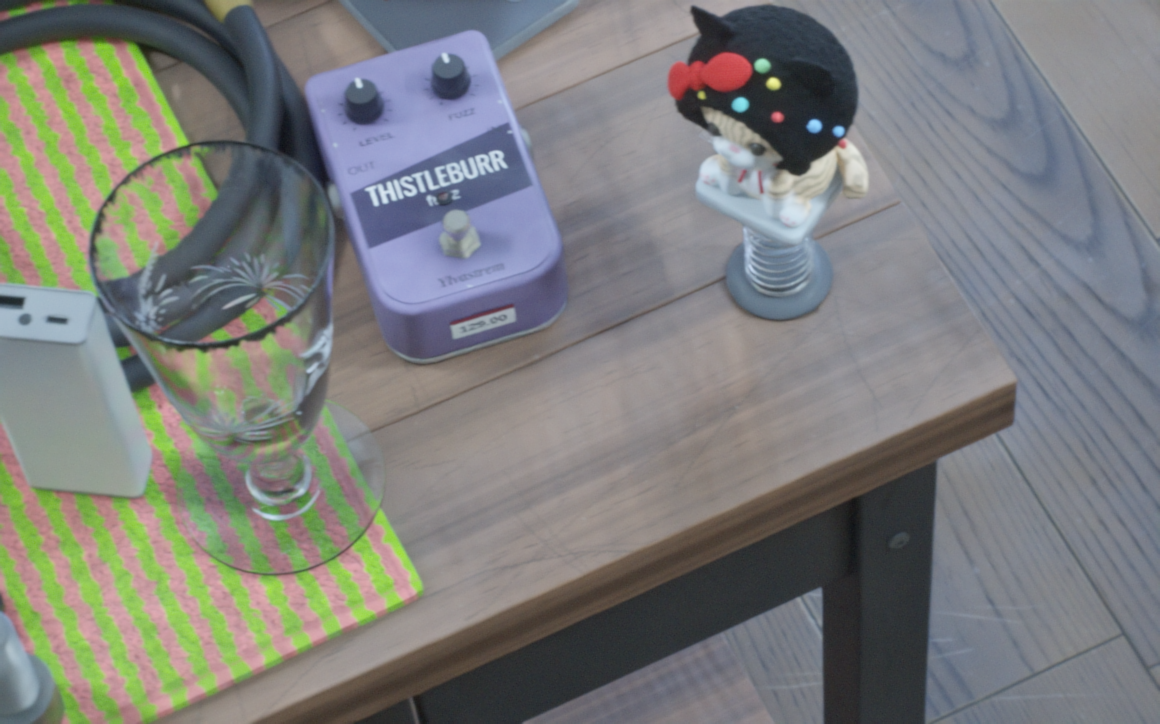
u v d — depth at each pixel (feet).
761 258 4.137
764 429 4.051
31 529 4.028
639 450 4.047
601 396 4.090
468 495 4.030
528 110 4.320
